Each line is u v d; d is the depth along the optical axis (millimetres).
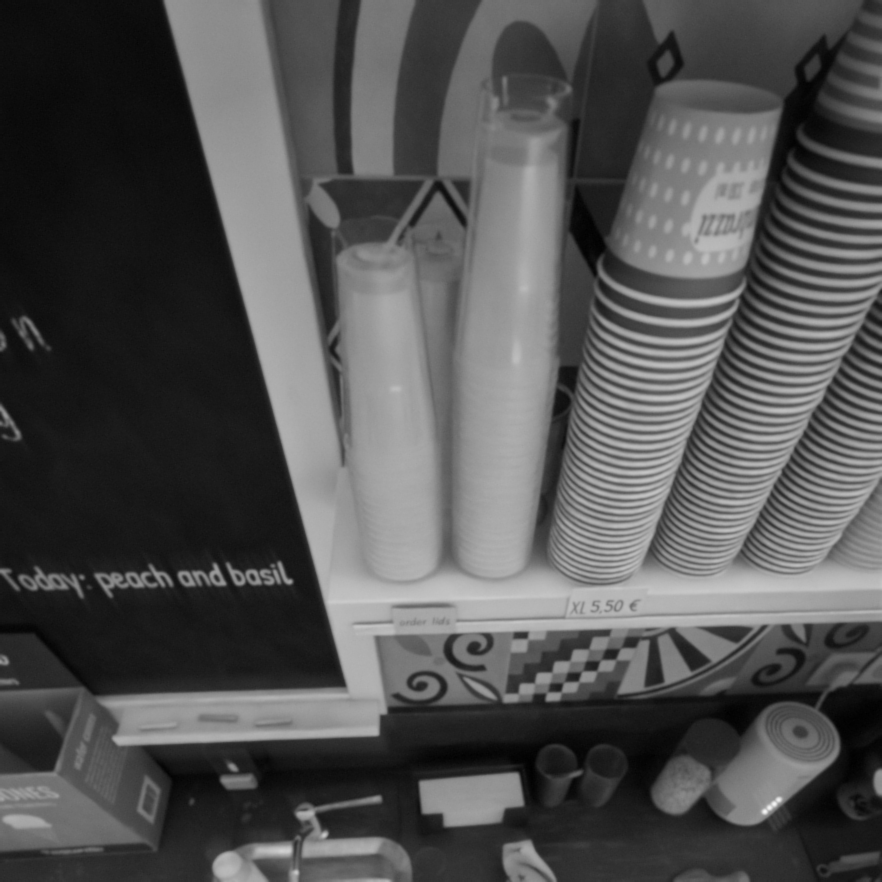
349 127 390
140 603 740
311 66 365
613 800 1117
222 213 407
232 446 568
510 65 370
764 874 1048
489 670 922
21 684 829
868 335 366
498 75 374
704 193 281
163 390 519
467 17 352
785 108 395
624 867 1048
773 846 1077
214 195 409
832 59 377
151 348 489
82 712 840
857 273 315
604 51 368
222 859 892
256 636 807
